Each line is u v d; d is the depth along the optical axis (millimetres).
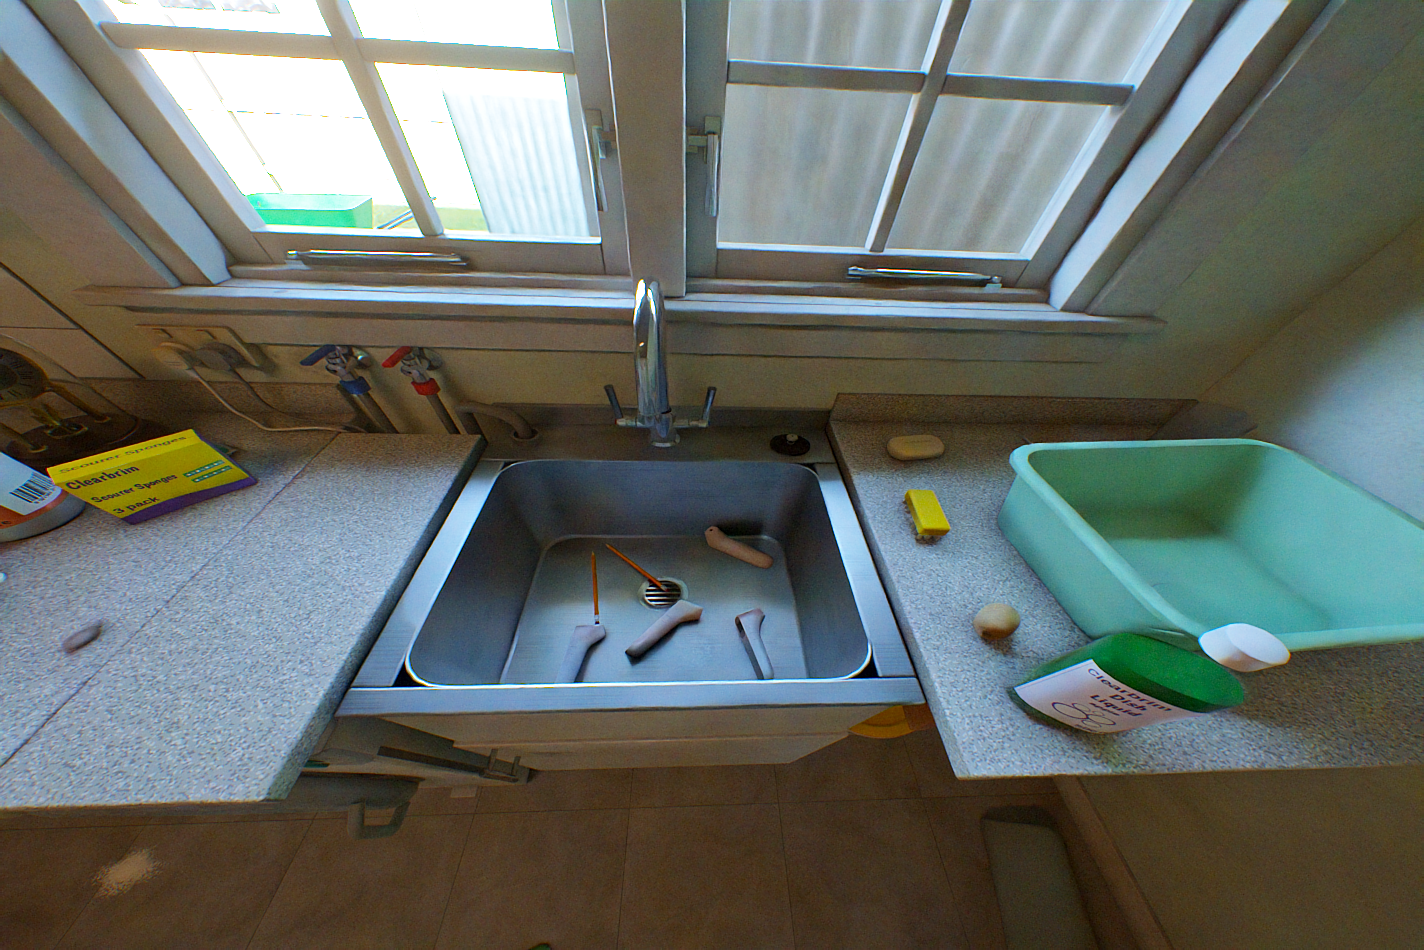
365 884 943
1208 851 812
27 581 517
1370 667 509
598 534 931
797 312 632
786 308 639
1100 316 671
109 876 934
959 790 1118
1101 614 488
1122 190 580
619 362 734
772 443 802
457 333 666
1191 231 574
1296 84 457
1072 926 851
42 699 424
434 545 604
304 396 755
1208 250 595
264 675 449
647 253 592
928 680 485
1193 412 845
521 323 655
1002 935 927
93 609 494
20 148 470
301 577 537
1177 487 669
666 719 551
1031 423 862
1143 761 425
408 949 876
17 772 381
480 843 1001
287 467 680
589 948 887
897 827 1056
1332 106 473
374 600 518
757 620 770
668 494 832
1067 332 673
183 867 950
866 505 673
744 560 898
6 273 585
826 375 769
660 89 458
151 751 396
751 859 1000
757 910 939
